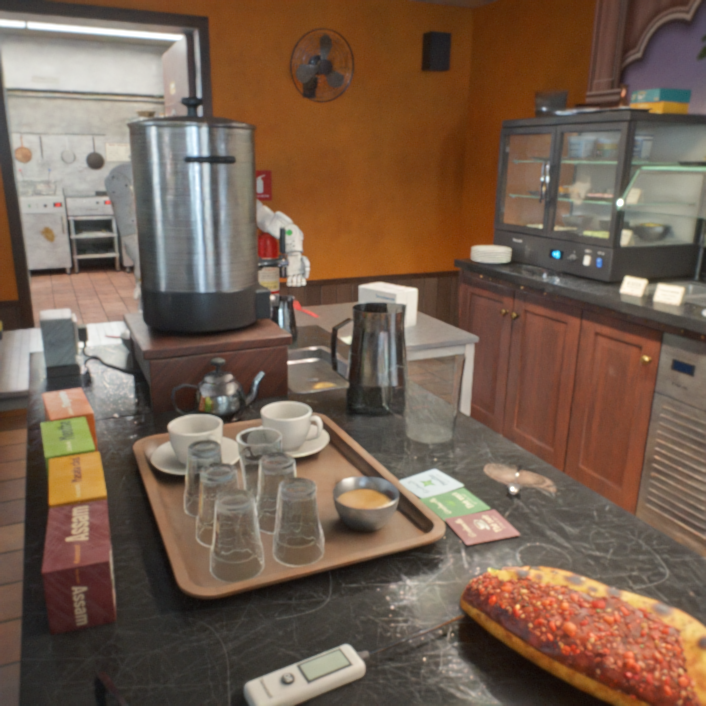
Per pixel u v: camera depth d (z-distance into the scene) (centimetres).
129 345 162.3
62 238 768.3
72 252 809.9
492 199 430.7
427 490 97.7
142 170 124.2
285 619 70.8
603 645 59.3
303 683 60.1
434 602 73.8
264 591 75.3
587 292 249.9
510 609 65.0
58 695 60.4
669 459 228.7
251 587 72.4
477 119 436.0
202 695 60.6
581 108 311.9
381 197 435.4
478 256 326.3
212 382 118.3
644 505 241.0
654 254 272.6
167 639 67.6
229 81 376.7
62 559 68.0
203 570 78.3
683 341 218.5
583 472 267.9
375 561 81.1
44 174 808.4
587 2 341.4
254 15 372.9
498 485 100.5
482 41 422.5
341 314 274.6
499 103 413.9
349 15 395.1
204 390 118.3
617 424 248.8
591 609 62.7
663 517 233.8
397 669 64.0
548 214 293.4
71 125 806.6
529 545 84.9
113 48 713.2
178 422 104.9
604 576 78.8
